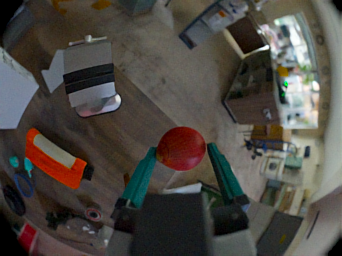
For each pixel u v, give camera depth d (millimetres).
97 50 105
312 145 3150
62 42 150
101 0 609
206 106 1620
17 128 83
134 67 1079
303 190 2426
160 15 1210
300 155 3605
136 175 103
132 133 287
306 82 7299
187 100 1441
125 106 277
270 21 1795
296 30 1352
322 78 1536
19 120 89
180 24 1404
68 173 159
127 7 836
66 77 87
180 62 1391
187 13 1498
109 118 255
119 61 987
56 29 119
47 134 156
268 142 2103
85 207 194
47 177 141
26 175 88
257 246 561
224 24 1226
